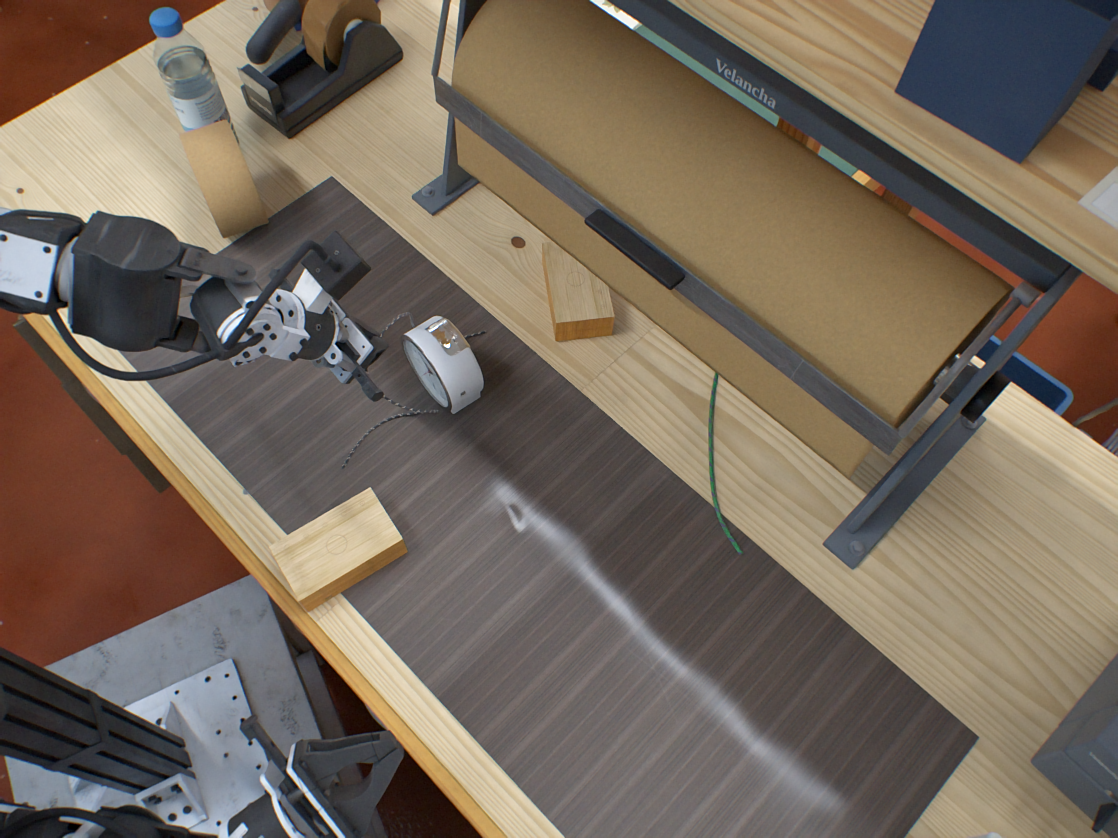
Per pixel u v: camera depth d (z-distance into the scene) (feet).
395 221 4.006
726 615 3.217
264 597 4.657
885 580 3.289
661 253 3.051
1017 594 3.274
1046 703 3.099
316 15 4.078
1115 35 1.885
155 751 3.840
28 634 6.098
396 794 5.680
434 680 3.097
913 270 2.730
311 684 5.534
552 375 3.656
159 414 3.549
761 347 2.975
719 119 3.001
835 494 3.441
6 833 2.530
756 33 2.207
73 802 4.199
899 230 2.809
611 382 3.649
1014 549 3.352
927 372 2.674
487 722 3.037
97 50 8.643
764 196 2.876
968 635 3.202
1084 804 2.875
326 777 2.456
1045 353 7.257
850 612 3.233
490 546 3.320
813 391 2.921
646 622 3.201
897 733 3.042
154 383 3.608
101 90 4.340
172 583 6.275
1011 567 3.320
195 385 3.607
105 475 6.637
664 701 3.077
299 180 4.105
